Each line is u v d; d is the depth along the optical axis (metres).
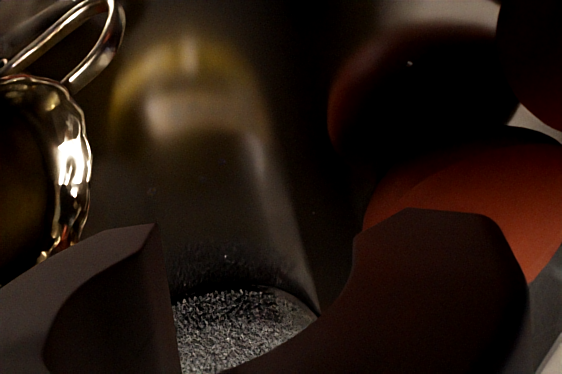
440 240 0.167
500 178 0.354
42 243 0.328
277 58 0.363
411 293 0.144
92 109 0.372
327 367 0.129
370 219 0.378
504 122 0.391
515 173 0.354
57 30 0.340
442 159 0.363
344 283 0.446
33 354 0.147
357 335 0.135
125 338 0.181
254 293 0.436
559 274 0.429
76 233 0.328
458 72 0.374
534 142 0.362
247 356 0.446
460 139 0.367
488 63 0.372
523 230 0.353
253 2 0.347
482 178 0.354
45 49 0.344
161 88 0.368
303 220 0.418
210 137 0.385
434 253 0.160
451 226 0.175
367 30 0.359
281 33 0.357
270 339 0.430
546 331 0.436
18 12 0.343
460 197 0.354
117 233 0.203
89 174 0.329
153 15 0.348
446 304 0.139
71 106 0.321
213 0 0.346
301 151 0.393
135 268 0.183
